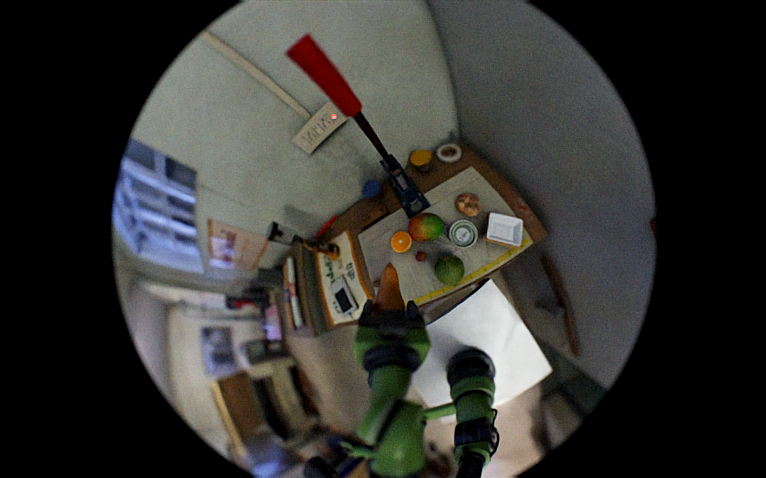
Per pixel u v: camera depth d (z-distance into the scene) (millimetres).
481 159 455
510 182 392
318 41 111
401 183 371
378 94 312
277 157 369
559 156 134
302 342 1722
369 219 630
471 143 490
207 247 462
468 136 473
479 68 157
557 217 219
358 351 119
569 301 192
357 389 1052
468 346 323
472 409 112
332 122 330
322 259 753
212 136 159
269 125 262
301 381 1424
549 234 276
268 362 1207
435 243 439
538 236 285
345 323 557
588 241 114
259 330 2589
